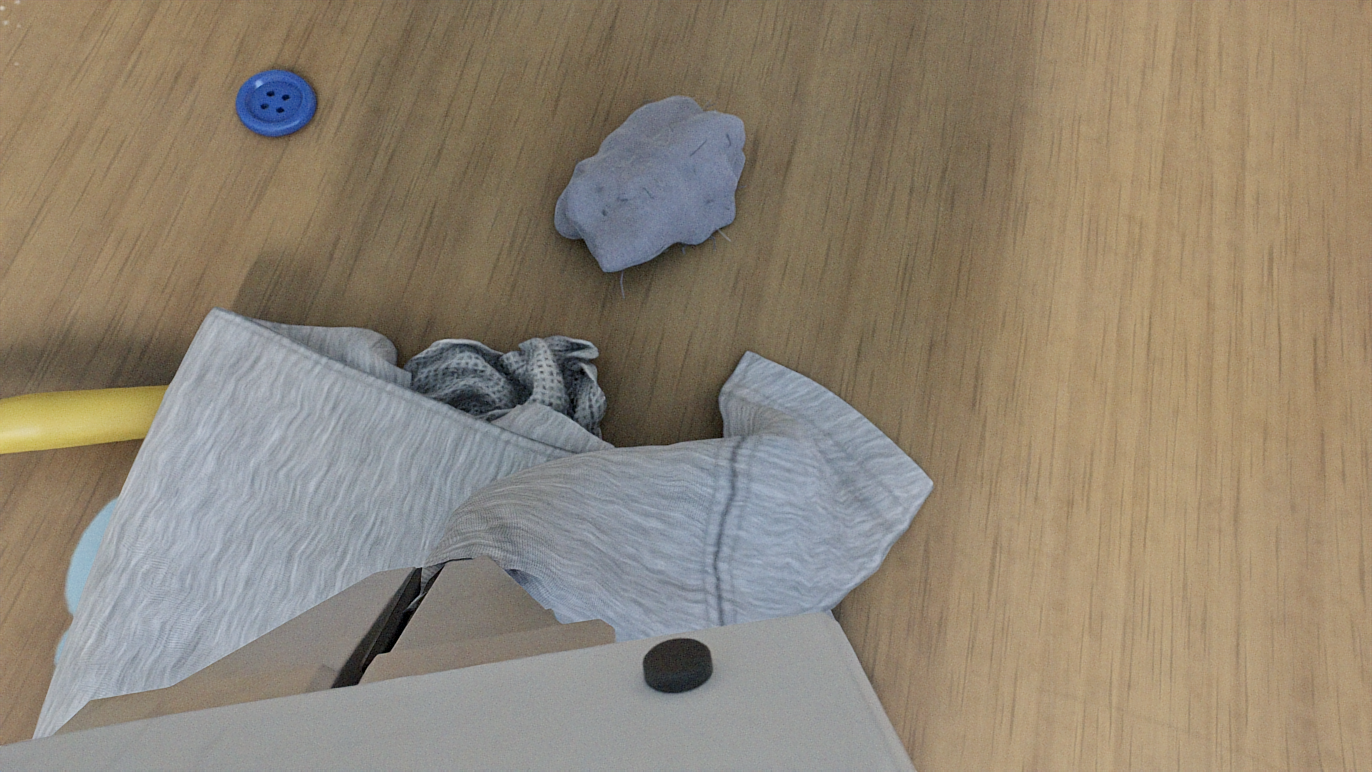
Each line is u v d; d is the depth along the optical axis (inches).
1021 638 8.43
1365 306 9.93
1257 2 11.25
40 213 8.99
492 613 4.31
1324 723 8.41
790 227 9.67
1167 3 11.14
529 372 8.27
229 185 9.26
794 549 7.40
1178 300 9.77
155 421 7.54
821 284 9.48
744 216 9.67
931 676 8.24
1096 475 9.02
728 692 2.74
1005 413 9.16
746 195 9.76
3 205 8.98
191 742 2.88
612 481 6.68
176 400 7.54
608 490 6.60
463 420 7.39
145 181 9.20
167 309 8.77
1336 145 10.62
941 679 8.24
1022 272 9.72
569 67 10.10
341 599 4.84
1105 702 8.30
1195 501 9.02
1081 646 8.45
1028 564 8.66
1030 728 8.17
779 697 2.68
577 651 3.11
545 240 9.37
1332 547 8.98
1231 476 9.14
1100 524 8.86
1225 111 10.66
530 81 9.99
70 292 8.75
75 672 6.82
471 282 9.14
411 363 8.44
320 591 7.39
